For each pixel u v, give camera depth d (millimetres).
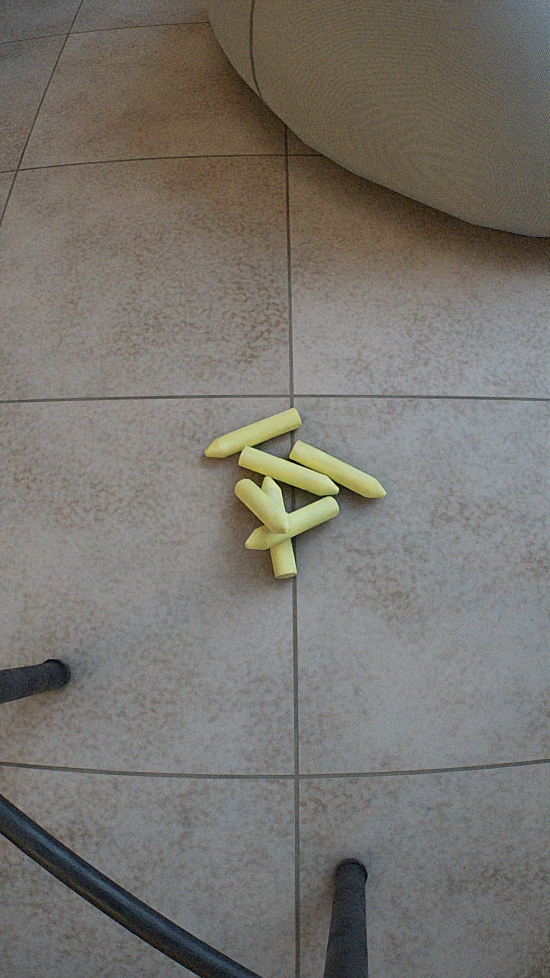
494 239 641
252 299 609
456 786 455
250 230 640
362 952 268
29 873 428
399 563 518
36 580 512
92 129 705
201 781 458
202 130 700
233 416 564
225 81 737
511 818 445
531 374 582
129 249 632
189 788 456
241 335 594
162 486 541
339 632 499
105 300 609
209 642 496
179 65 752
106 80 743
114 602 506
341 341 592
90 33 791
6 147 698
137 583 512
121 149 689
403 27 461
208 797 453
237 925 418
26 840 216
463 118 500
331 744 468
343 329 597
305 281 617
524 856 434
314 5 485
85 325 599
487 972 400
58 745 465
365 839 442
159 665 489
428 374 580
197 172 673
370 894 427
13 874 427
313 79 544
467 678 485
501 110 483
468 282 619
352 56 501
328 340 592
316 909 423
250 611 505
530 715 474
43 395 572
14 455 551
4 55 779
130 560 518
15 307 608
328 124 580
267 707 478
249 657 492
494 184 542
